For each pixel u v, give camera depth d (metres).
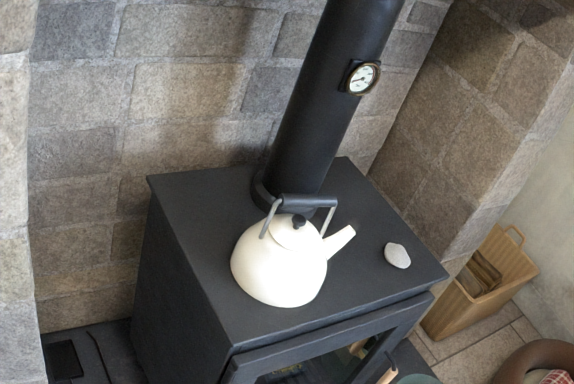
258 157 1.351
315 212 1.106
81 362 1.379
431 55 1.396
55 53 0.842
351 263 1.018
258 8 1.015
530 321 2.195
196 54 1.018
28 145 0.948
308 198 0.820
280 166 0.995
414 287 1.022
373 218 1.156
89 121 0.999
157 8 0.895
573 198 1.965
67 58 0.866
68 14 0.800
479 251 2.247
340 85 0.858
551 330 2.093
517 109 1.188
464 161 1.351
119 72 0.954
